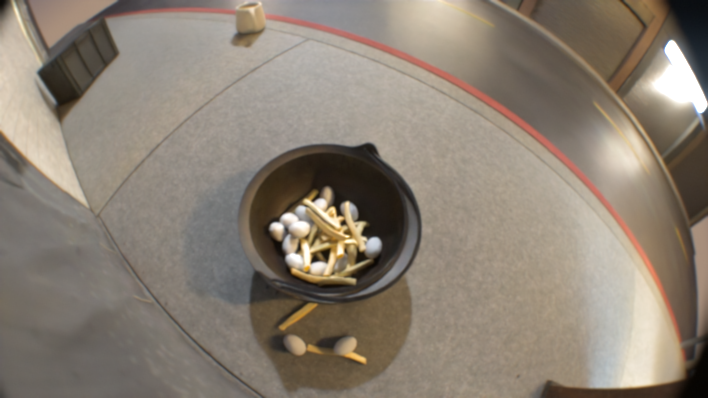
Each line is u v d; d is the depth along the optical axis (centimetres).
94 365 16.2
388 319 57.2
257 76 95.8
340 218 61.5
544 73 181.9
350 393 48.1
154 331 39.0
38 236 19.3
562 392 36.8
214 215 65.6
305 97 90.2
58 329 13.5
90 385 12.7
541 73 178.5
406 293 60.5
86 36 73.8
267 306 56.3
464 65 142.1
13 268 9.5
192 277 57.1
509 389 47.5
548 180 85.3
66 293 19.3
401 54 135.2
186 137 77.8
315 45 111.9
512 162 86.4
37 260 16.0
